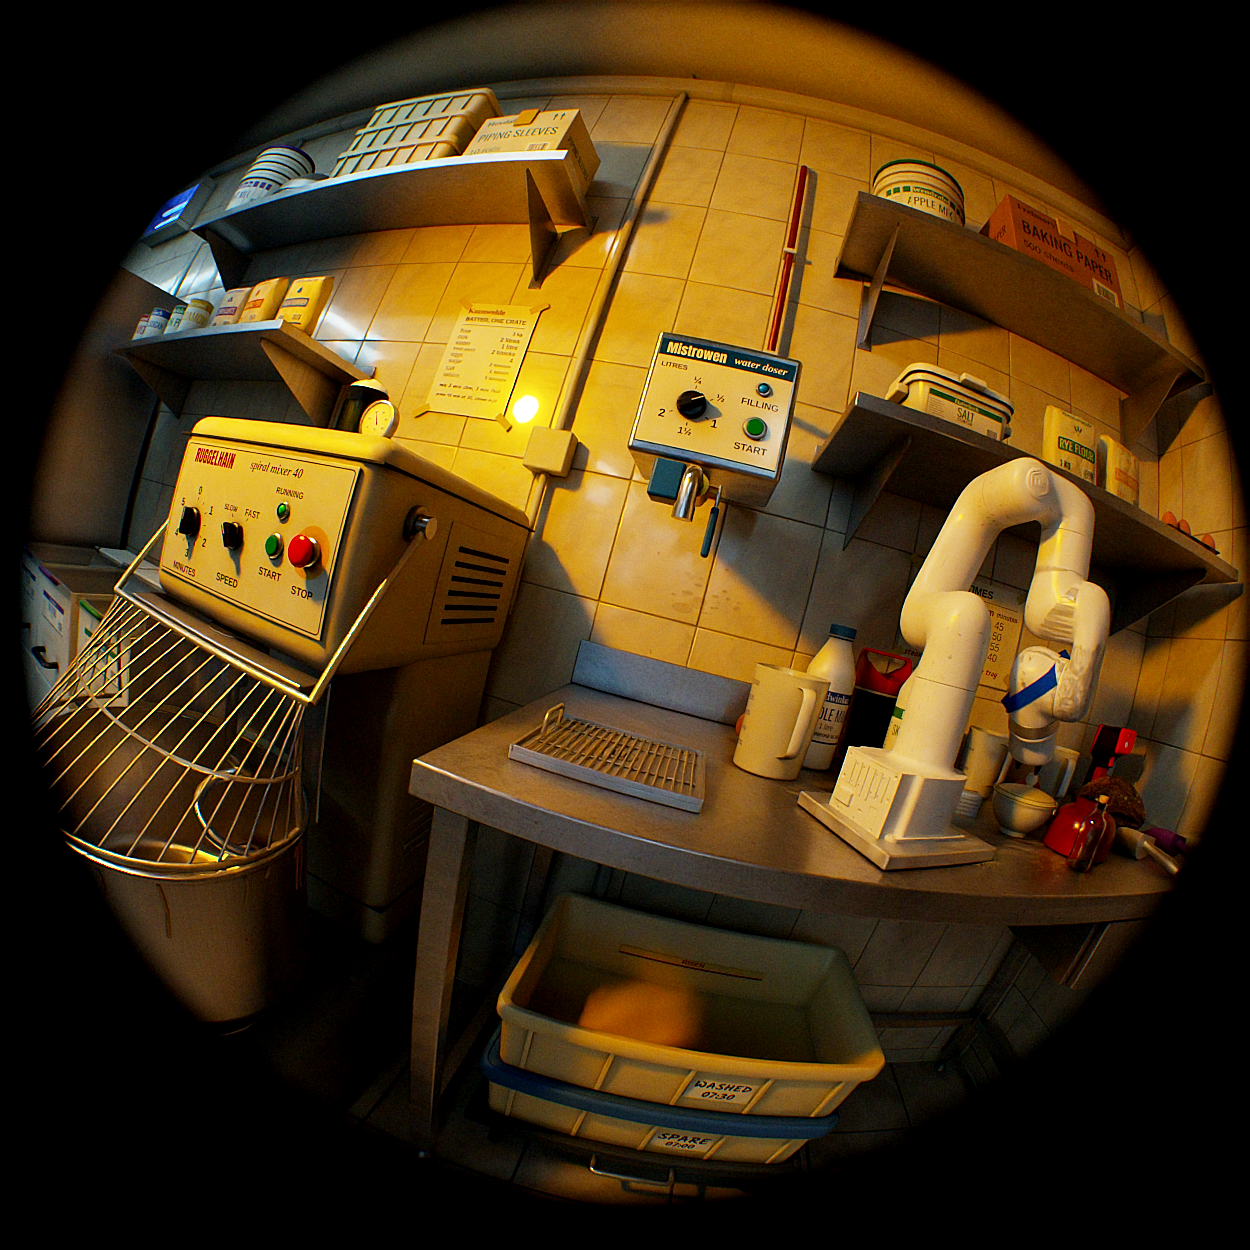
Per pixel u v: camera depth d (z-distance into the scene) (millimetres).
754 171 1108
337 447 563
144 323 1015
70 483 1023
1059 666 510
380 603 616
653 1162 539
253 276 1321
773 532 1084
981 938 978
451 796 477
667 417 761
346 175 940
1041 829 641
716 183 1121
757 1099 546
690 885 447
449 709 916
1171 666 817
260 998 404
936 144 996
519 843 1133
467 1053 690
